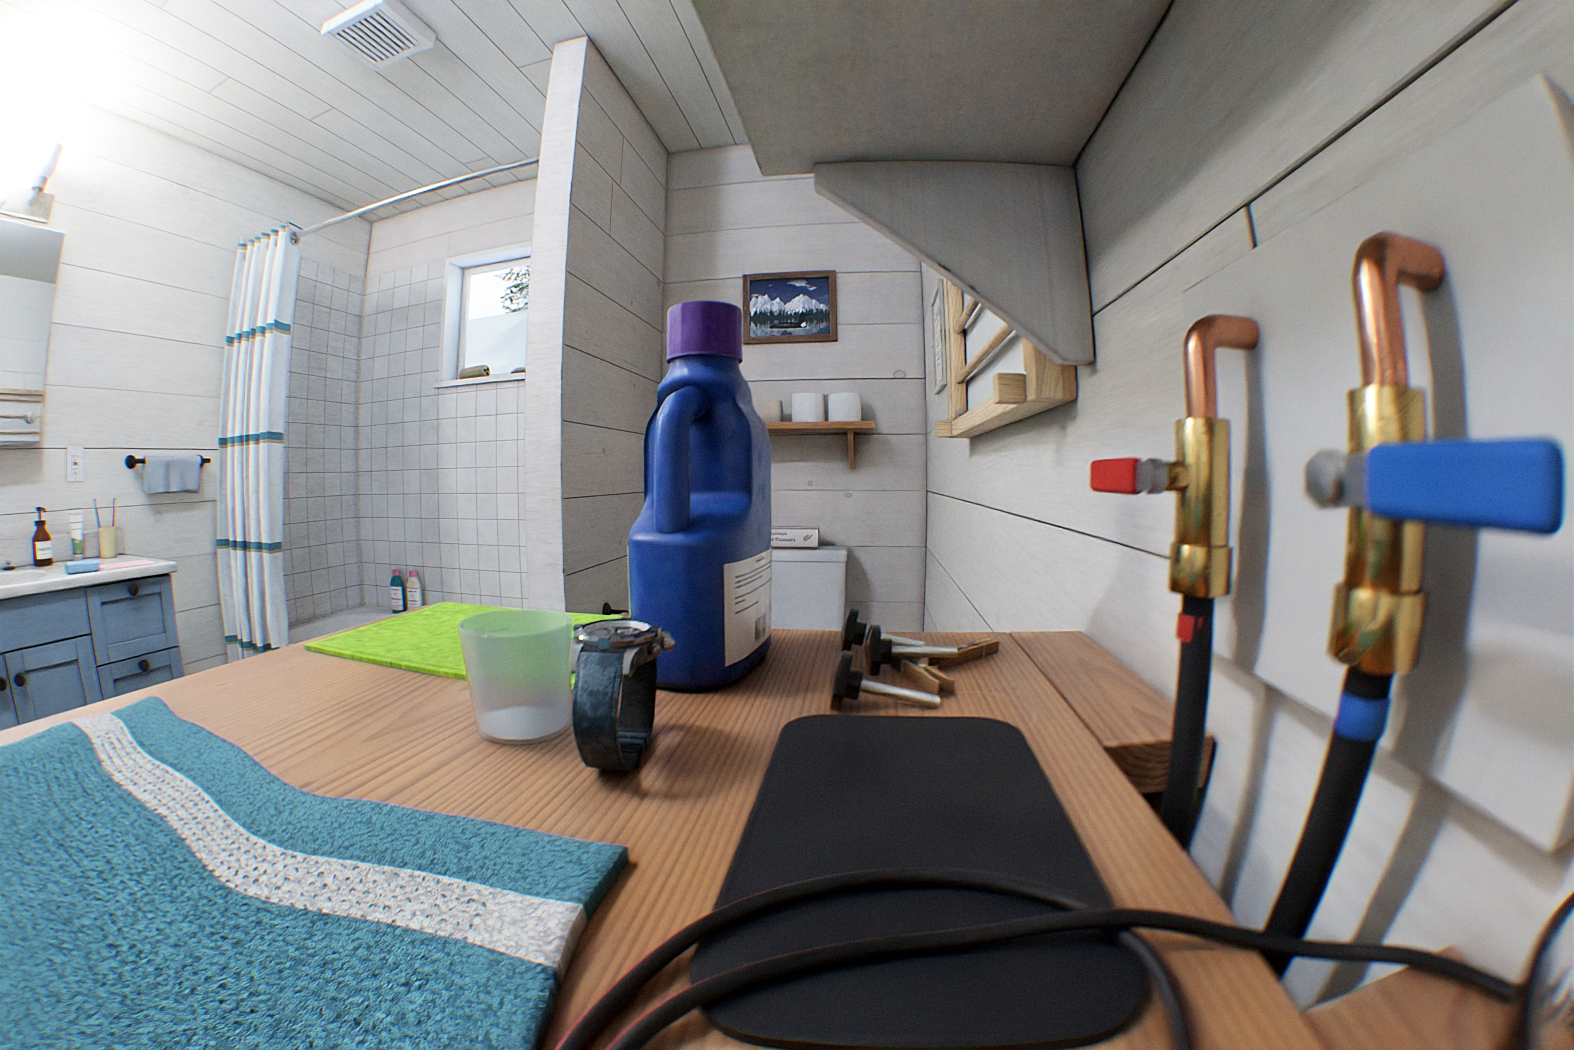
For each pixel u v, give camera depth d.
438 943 0.140
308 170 1.887
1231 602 0.247
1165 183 0.313
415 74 1.473
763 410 2.109
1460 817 0.093
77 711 0.223
